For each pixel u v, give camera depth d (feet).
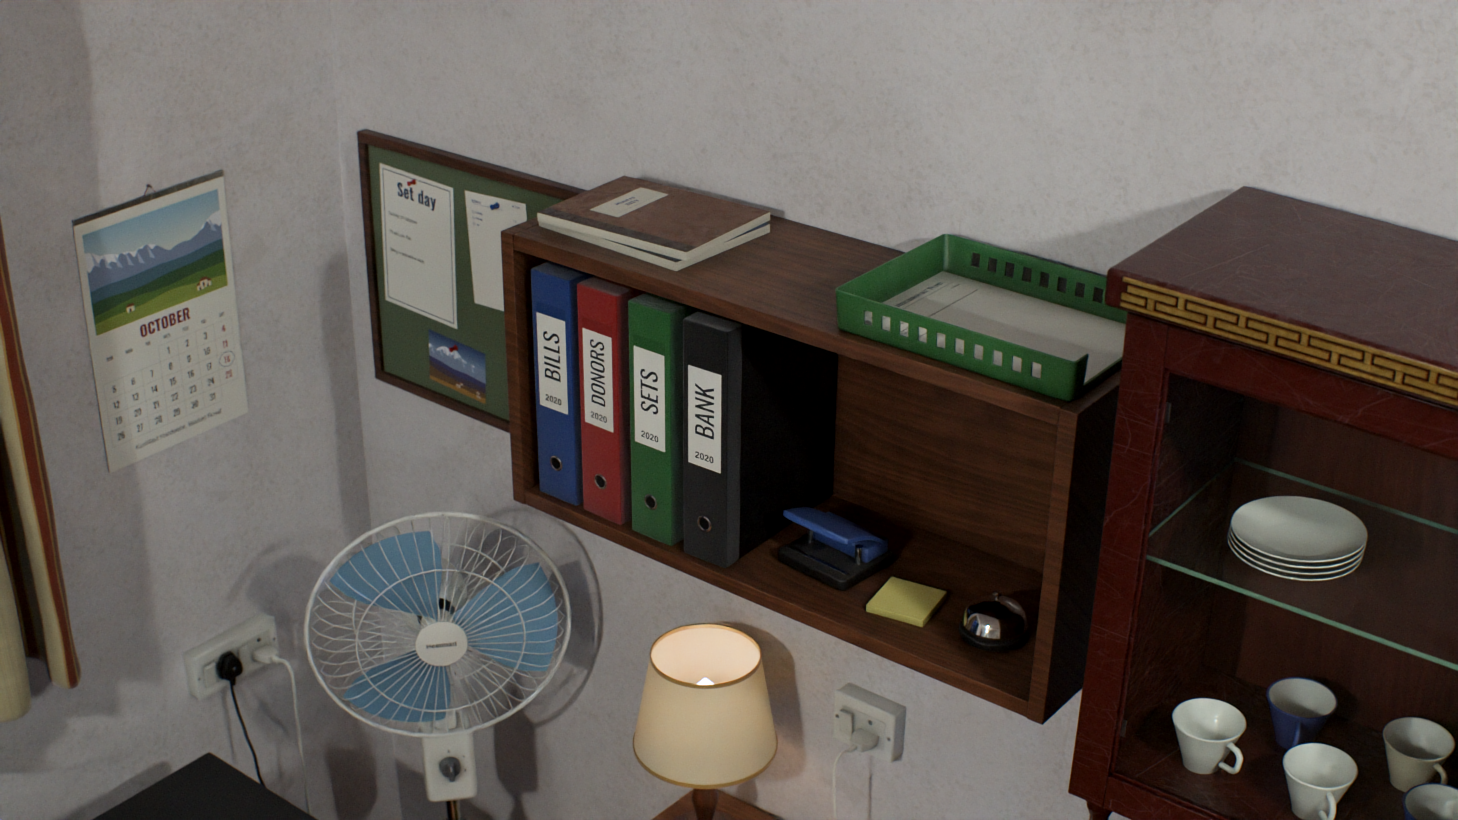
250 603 10.177
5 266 7.760
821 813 9.086
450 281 9.463
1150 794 6.287
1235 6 6.237
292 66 9.341
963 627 7.185
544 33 8.477
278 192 9.515
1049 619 6.585
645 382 7.600
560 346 7.866
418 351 9.842
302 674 10.661
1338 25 6.007
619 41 8.191
